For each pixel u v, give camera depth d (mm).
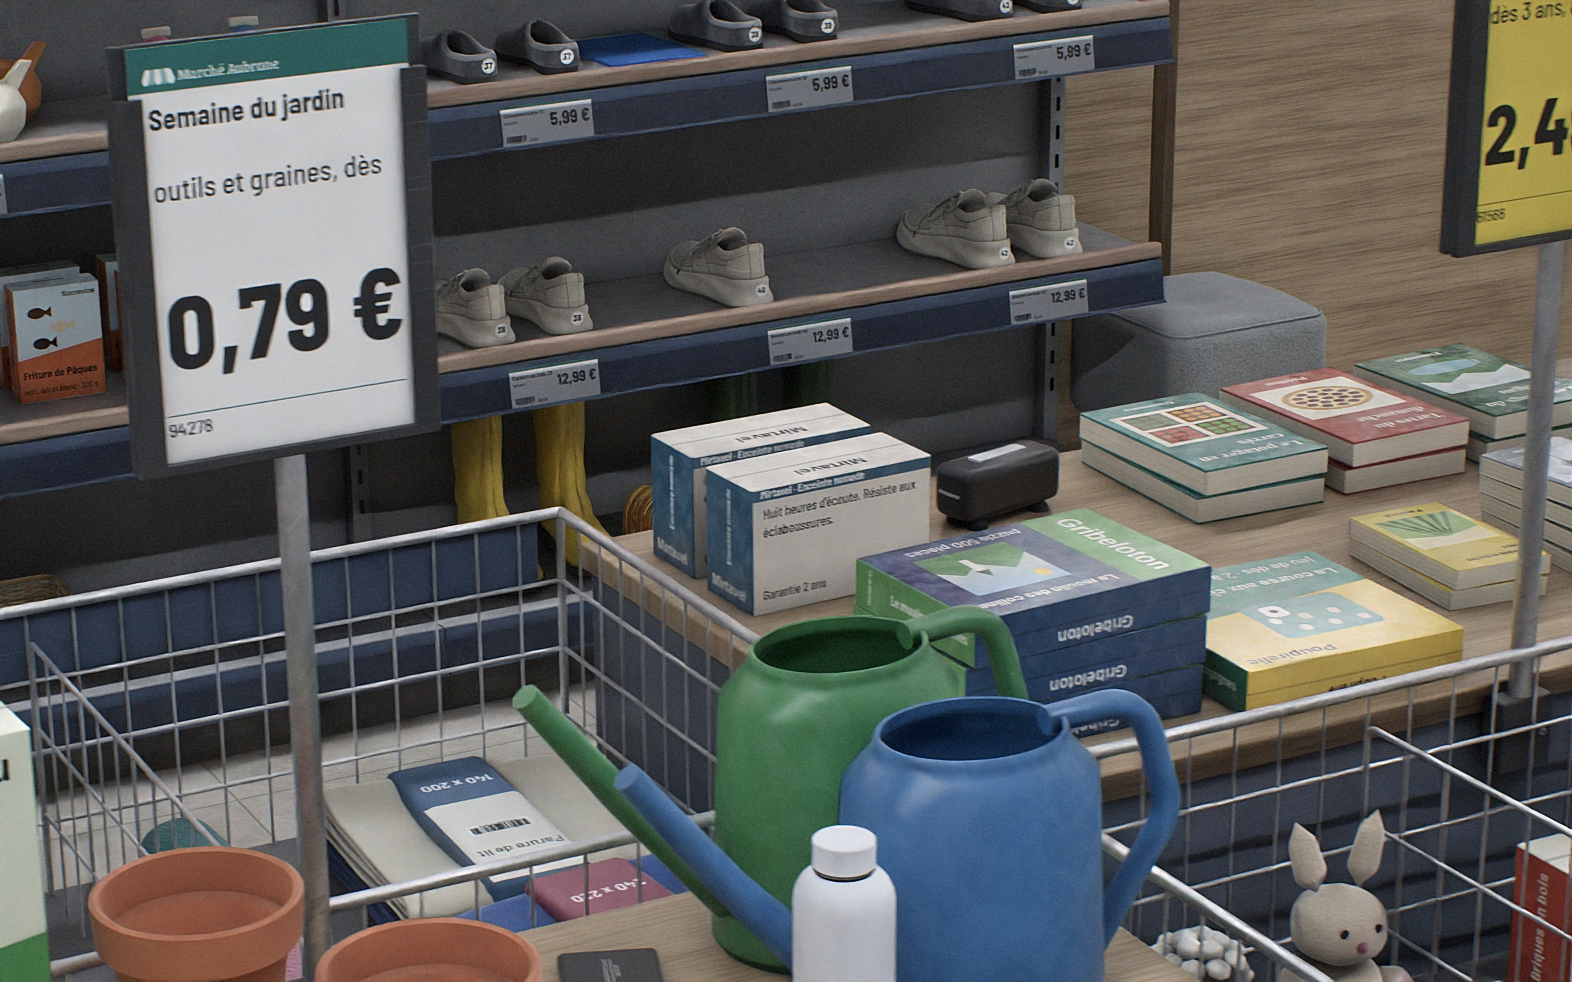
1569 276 6421
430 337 2415
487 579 3419
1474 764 3057
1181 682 2958
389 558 3353
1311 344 5675
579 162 5335
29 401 4817
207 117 2296
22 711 4791
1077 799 2318
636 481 5556
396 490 5360
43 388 4820
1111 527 3048
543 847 3186
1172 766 2419
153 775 2874
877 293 5242
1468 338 6352
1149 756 2410
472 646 5087
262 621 3318
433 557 3375
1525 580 2978
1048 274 5379
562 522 3427
